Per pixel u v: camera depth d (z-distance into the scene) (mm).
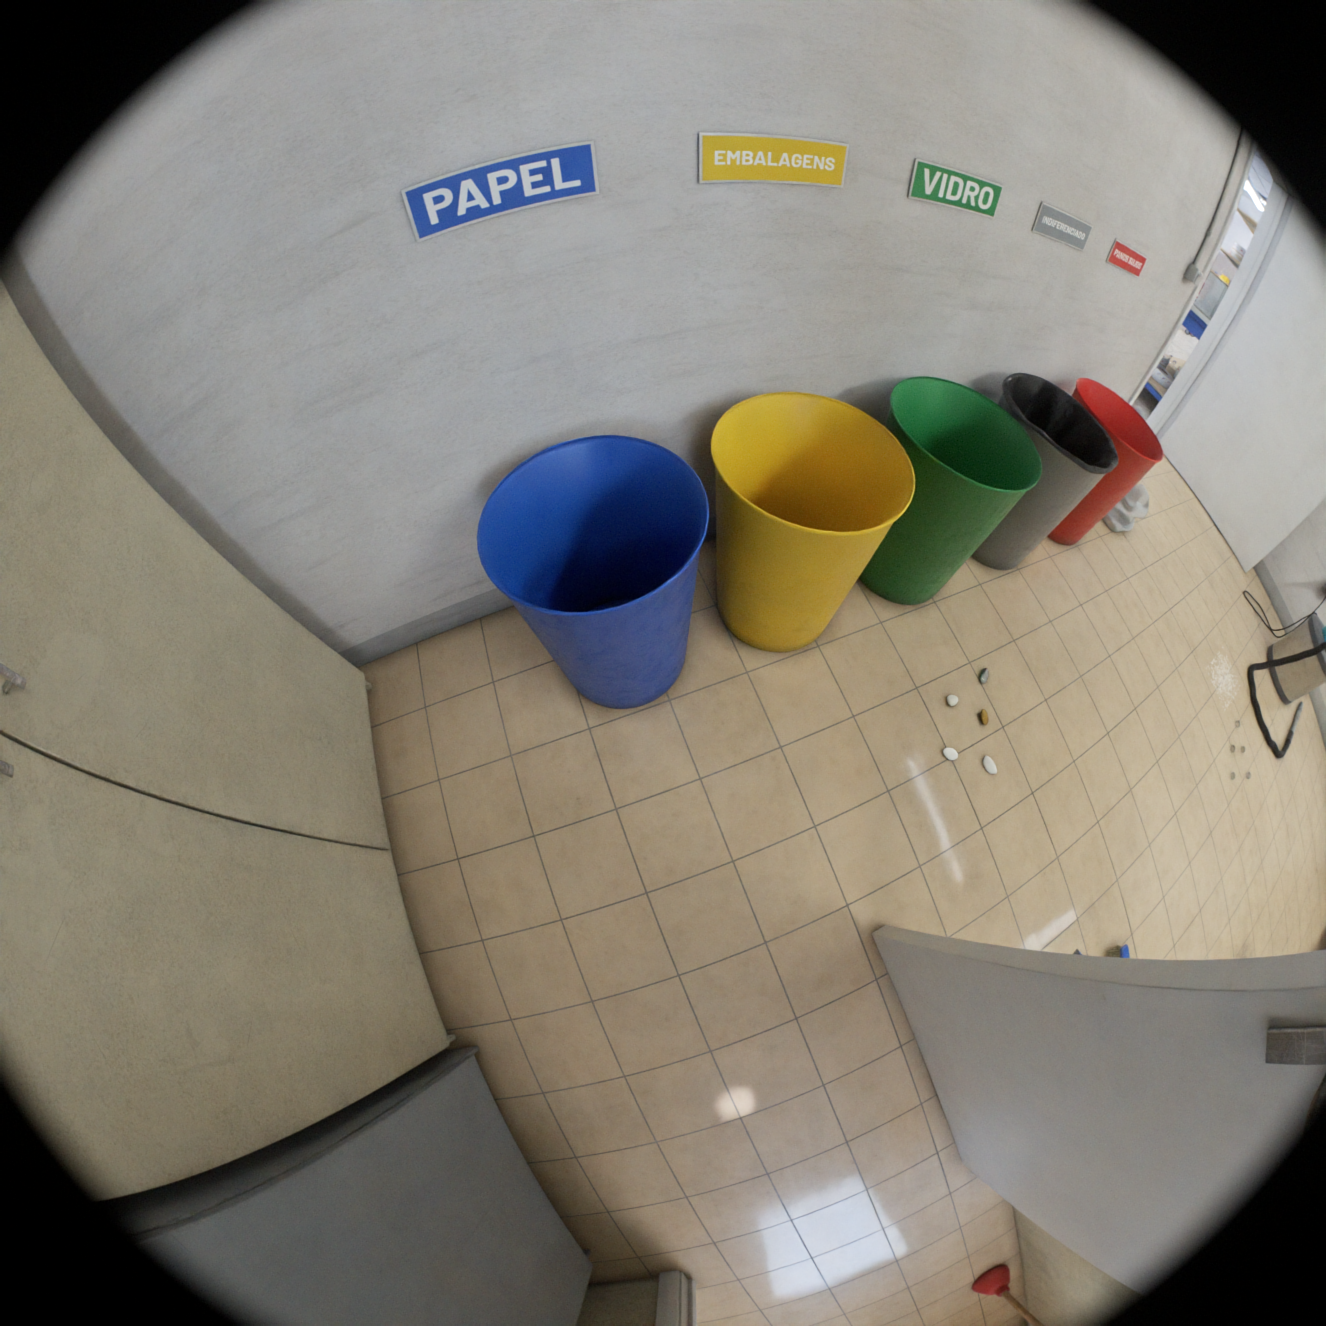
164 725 423
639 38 233
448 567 1061
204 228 224
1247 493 1163
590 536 1048
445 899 992
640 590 1240
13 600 164
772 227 573
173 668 465
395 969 766
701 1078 823
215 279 300
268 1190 166
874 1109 756
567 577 1111
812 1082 803
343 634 1091
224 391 453
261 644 720
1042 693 1146
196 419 455
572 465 863
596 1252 585
